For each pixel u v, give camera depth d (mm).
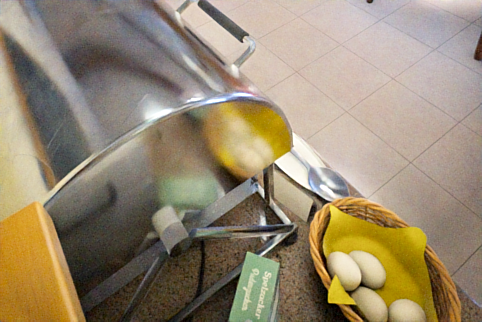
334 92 2035
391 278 621
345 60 2194
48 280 218
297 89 2083
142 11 586
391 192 1607
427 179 1628
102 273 471
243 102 463
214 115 445
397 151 1740
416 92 1966
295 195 719
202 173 486
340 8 2543
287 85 2113
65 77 467
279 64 2238
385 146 1766
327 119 1916
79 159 383
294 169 789
